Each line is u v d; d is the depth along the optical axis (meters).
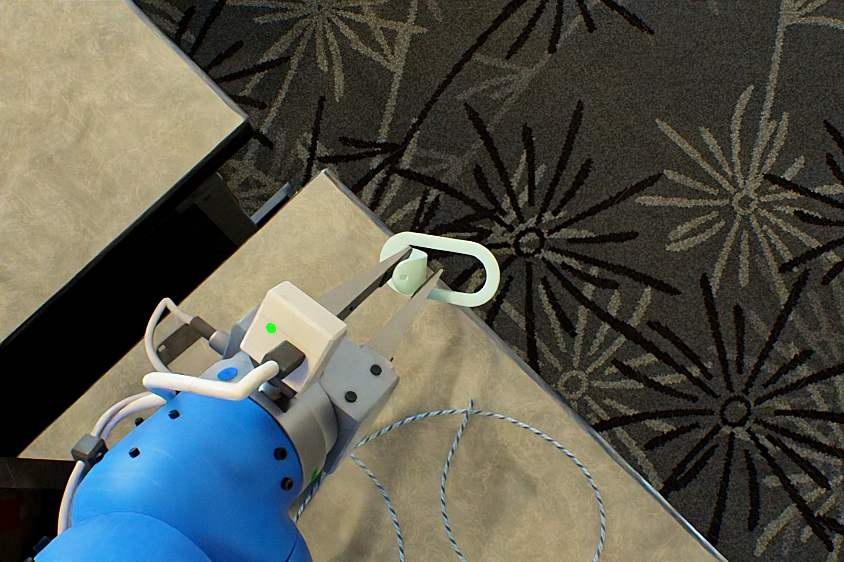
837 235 1.466
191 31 1.545
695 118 1.504
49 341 0.805
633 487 0.673
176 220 0.814
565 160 1.495
